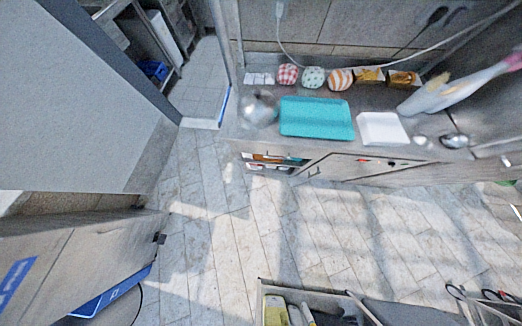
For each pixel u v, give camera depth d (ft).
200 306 3.204
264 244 3.713
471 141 1.659
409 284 3.338
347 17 1.784
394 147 1.675
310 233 3.813
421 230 3.821
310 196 4.235
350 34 1.955
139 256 2.994
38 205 2.330
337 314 2.852
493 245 3.659
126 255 2.685
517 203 4.098
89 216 2.507
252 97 1.645
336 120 1.845
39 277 1.610
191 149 4.966
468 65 1.746
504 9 1.309
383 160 2.037
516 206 4.045
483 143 1.572
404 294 3.262
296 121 1.844
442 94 1.604
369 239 3.741
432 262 3.516
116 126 3.061
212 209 4.099
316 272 3.449
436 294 3.257
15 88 1.801
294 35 2.040
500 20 1.531
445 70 1.972
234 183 4.426
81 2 3.586
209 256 3.609
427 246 3.662
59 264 1.766
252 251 3.648
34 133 1.983
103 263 2.286
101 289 2.293
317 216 3.994
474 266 3.473
